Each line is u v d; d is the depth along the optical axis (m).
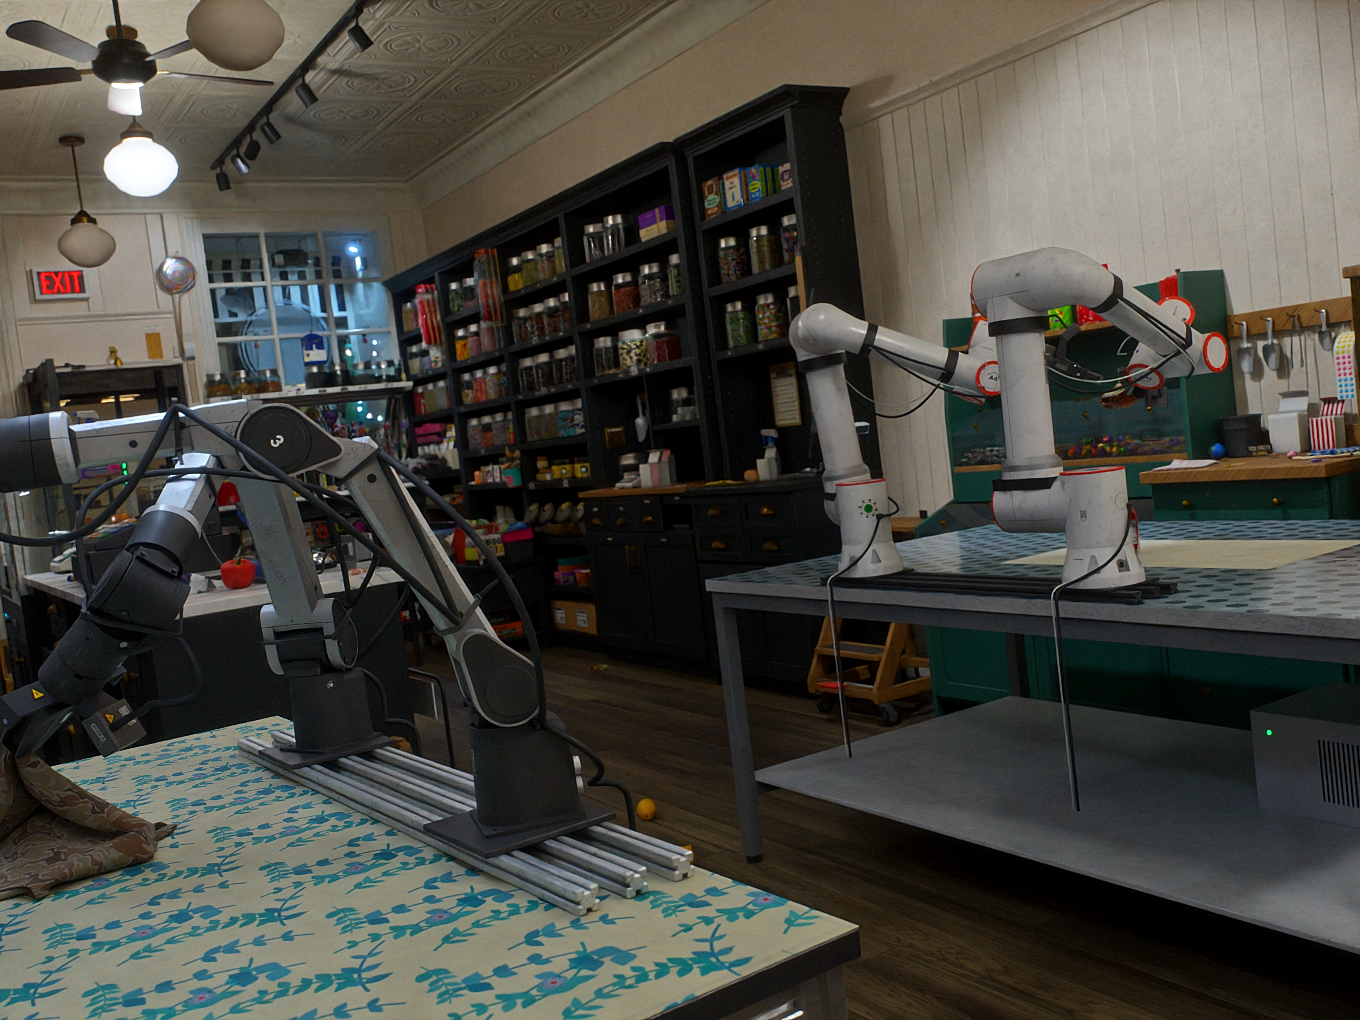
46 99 6.377
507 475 7.717
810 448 5.372
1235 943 2.626
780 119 5.348
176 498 1.282
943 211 4.959
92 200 8.205
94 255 7.046
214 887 1.140
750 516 5.513
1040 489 2.426
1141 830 2.682
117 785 1.599
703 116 6.232
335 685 1.539
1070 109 4.391
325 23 5.792
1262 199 3.843
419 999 0.847
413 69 6.610
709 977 0.827
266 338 8.802
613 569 6.737
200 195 8.527
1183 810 2.774
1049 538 3.435
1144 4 4.084
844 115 5.333
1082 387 4.486
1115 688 3.992
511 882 1.048
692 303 5.956
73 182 8.044
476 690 1.089
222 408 1.039
